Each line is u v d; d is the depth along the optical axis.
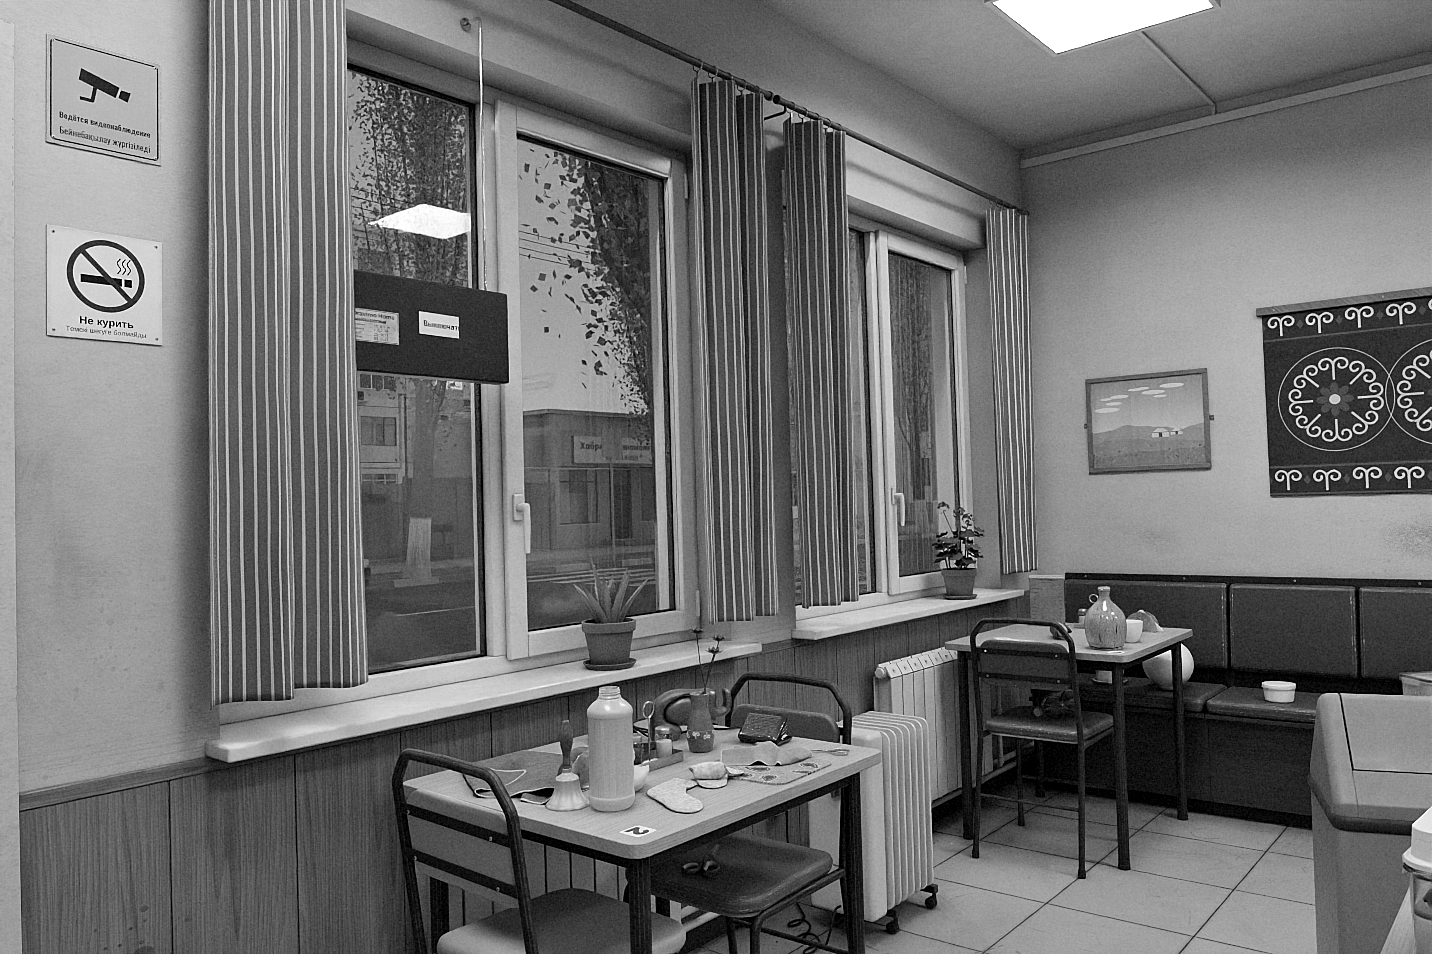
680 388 3.311
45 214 1.863
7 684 1.775
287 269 2.051
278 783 2.144
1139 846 3.848
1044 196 5.080
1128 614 4.728
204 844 2.024
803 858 2.451
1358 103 4.226
